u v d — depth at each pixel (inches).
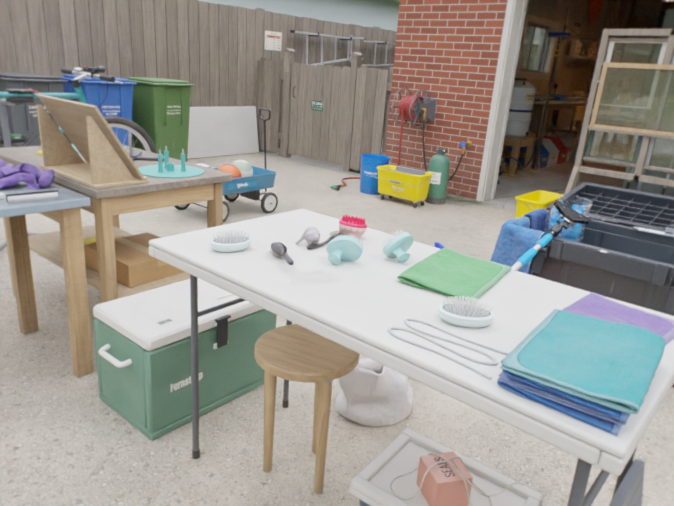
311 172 258.45
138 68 243.80
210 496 65.02
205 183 92.75
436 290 51.24
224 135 282.97
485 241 170.65
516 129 288.03
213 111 276.24
